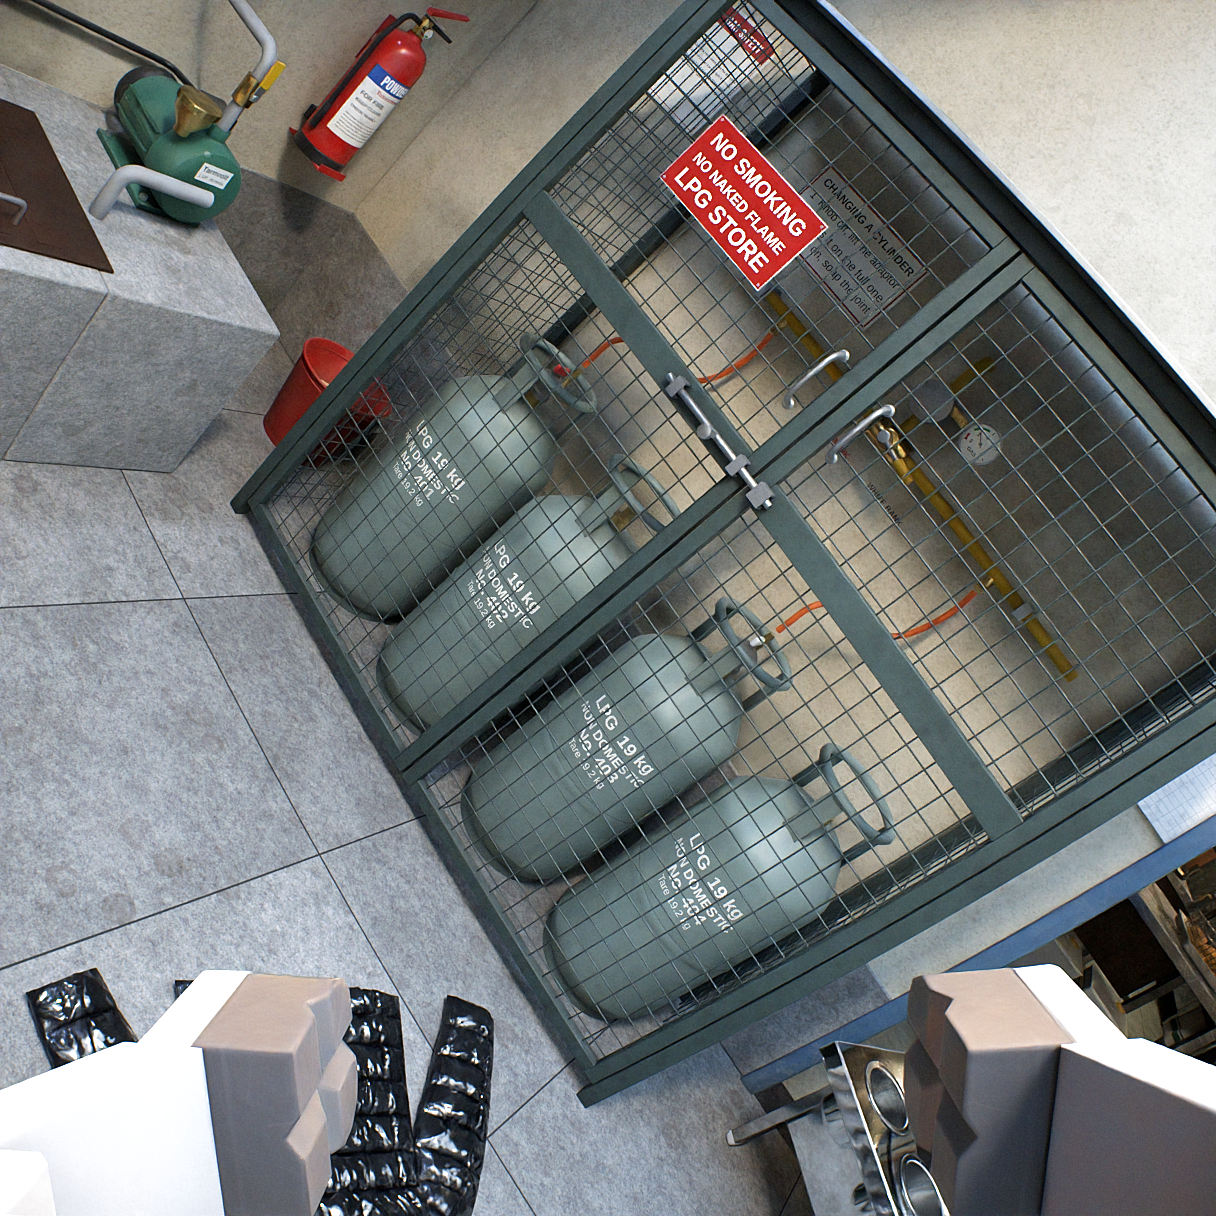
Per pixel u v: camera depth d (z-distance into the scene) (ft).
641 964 6.161
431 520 6.974
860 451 6.833
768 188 5.197
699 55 7.242
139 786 5.046
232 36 6.571
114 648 5.507
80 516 5.938
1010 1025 0.257
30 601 5.229
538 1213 5.123
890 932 5.007
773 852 5.793
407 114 8.250
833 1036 6.978
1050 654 6.036
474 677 6.770
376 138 8.290
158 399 6.128
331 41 7.114
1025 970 0.289
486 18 7.783
